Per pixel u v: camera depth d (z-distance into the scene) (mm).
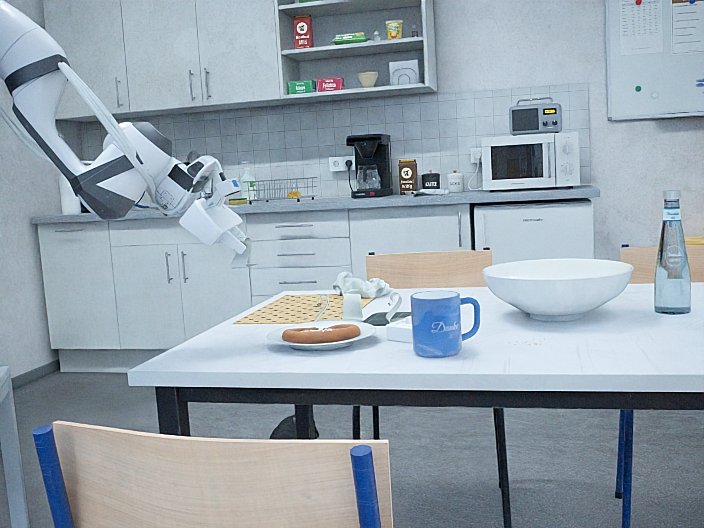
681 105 3824
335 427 3102
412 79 3882
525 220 3518
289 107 4316
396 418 3170
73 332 4191
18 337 4051
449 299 1193
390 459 2721
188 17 4049
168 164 1355
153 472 779
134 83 4174
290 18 4130
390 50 4057
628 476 1836
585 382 1062
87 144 4662
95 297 4128
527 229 3522
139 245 4038
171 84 4123
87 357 4267
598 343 1234
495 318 1486
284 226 3768
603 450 2680
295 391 1212
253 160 4410
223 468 749
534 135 3564
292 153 4348
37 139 1244
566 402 1112
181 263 3977
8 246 3994
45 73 1223
